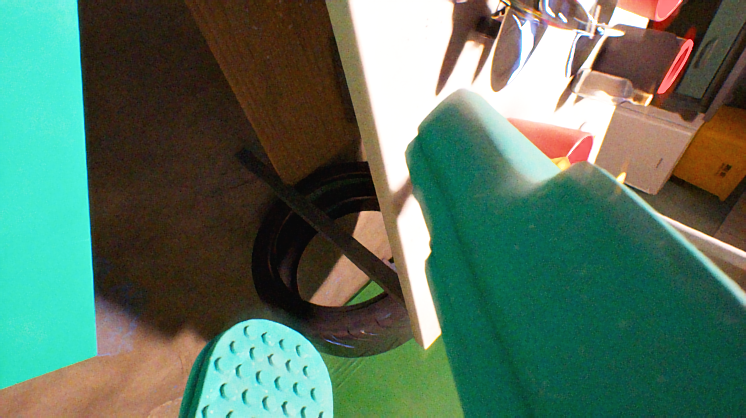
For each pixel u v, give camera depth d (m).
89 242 0.291
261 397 0.069
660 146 2.324
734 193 2.539
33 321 0.292
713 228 2.421
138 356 1.355
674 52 0.529
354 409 1.797
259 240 1.300
